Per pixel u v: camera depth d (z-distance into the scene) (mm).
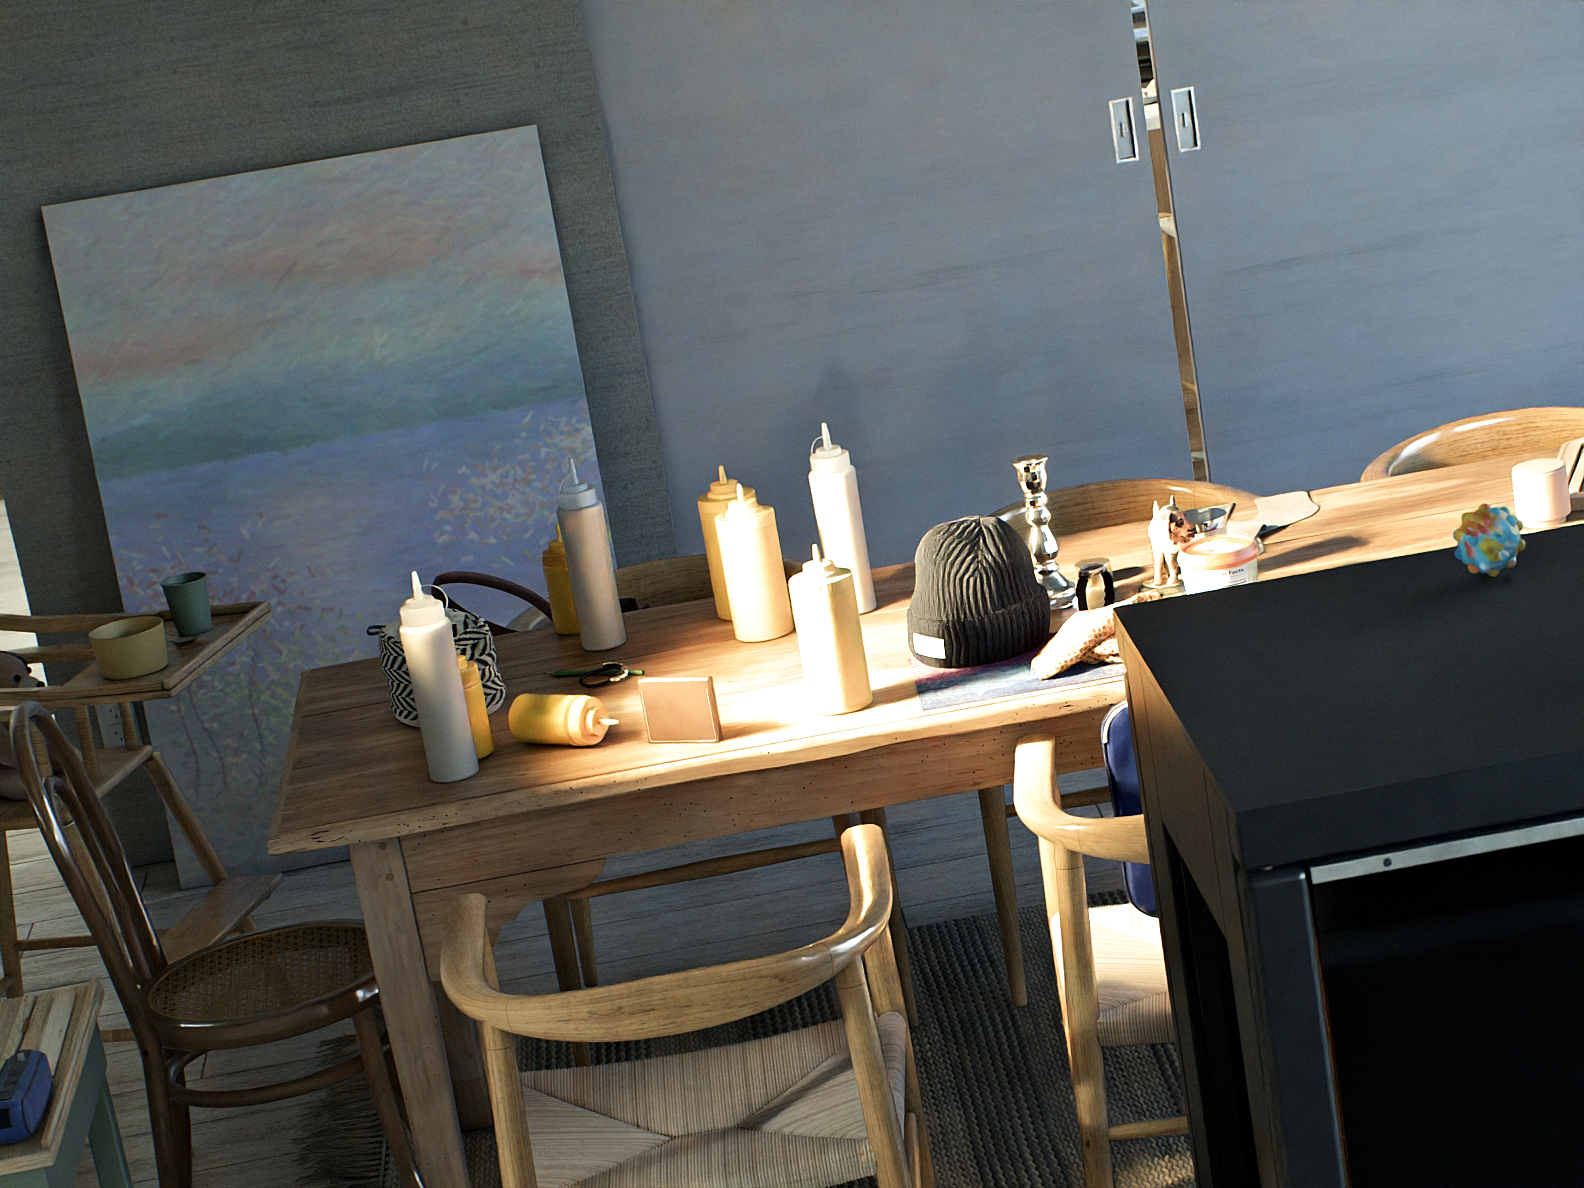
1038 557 5461
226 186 7157
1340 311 7613
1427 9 7458
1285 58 7450
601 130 7250
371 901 5123
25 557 7345
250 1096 5297
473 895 4852
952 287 7497
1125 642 3598
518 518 7314
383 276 7214
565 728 5166
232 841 7354
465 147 7193
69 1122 4799
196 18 7092
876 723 5096
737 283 7439
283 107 7160
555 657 5659
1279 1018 3096
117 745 7468
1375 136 7519
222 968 5479
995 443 7600
